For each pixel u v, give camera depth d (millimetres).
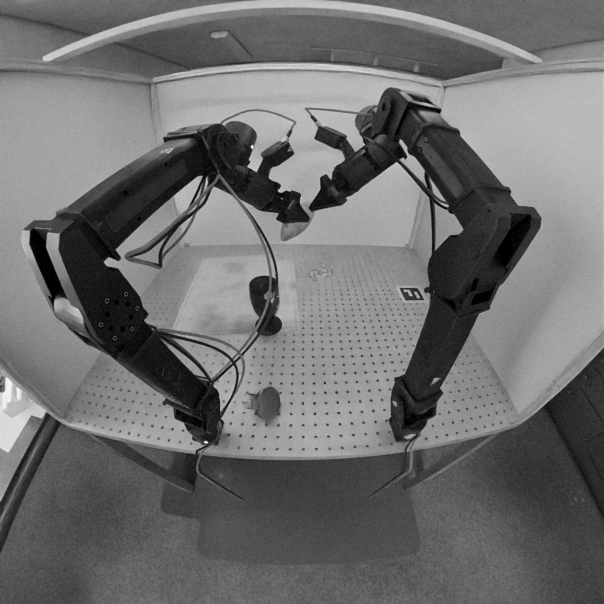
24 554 392
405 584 606
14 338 290
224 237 1054
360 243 1111
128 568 540
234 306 738
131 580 504
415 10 1274
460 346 306
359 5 284
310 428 453
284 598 568
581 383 954
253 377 544
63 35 891
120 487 814
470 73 2554
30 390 302
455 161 221
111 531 641
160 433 407
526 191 448
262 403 430
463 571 614
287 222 429
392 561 689
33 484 660
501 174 522
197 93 691
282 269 920
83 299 144
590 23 657
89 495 734
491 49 331
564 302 366
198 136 250
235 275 876
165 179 224
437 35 1649
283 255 1007
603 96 219
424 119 249
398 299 804
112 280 170
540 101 353
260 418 463
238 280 851
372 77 700
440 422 460
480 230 195
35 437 372
